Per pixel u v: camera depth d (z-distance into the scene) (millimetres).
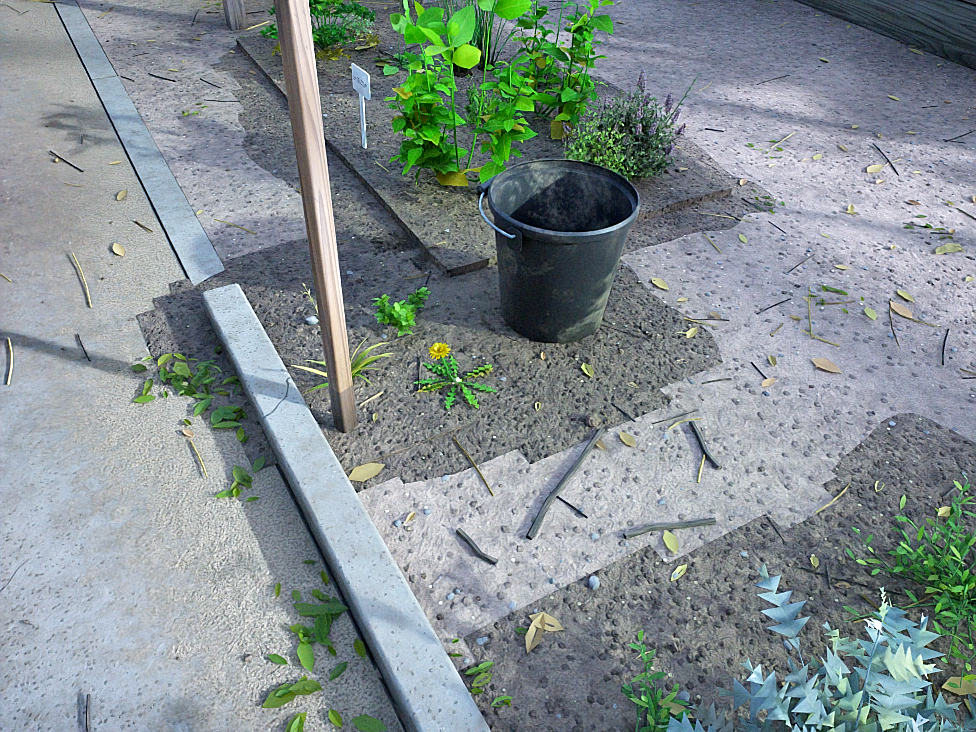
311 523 871
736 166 1571
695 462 978
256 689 748
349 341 1126
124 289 1216
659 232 1375
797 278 1283
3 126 1622
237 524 890
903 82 1931
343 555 819
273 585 833
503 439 996
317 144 741
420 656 737
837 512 923
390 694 757
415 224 1338
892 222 1425
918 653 619
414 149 1336
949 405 1066
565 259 1020
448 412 1026
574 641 789
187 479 937
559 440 998
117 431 992
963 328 1195
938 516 921
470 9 1203
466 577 845
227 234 1338
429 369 1090
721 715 718
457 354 1118
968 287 1278
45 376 1065
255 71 1870
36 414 1012
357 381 1064
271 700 738
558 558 866
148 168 1501
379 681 757
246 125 1654
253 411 1021
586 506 922
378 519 899
